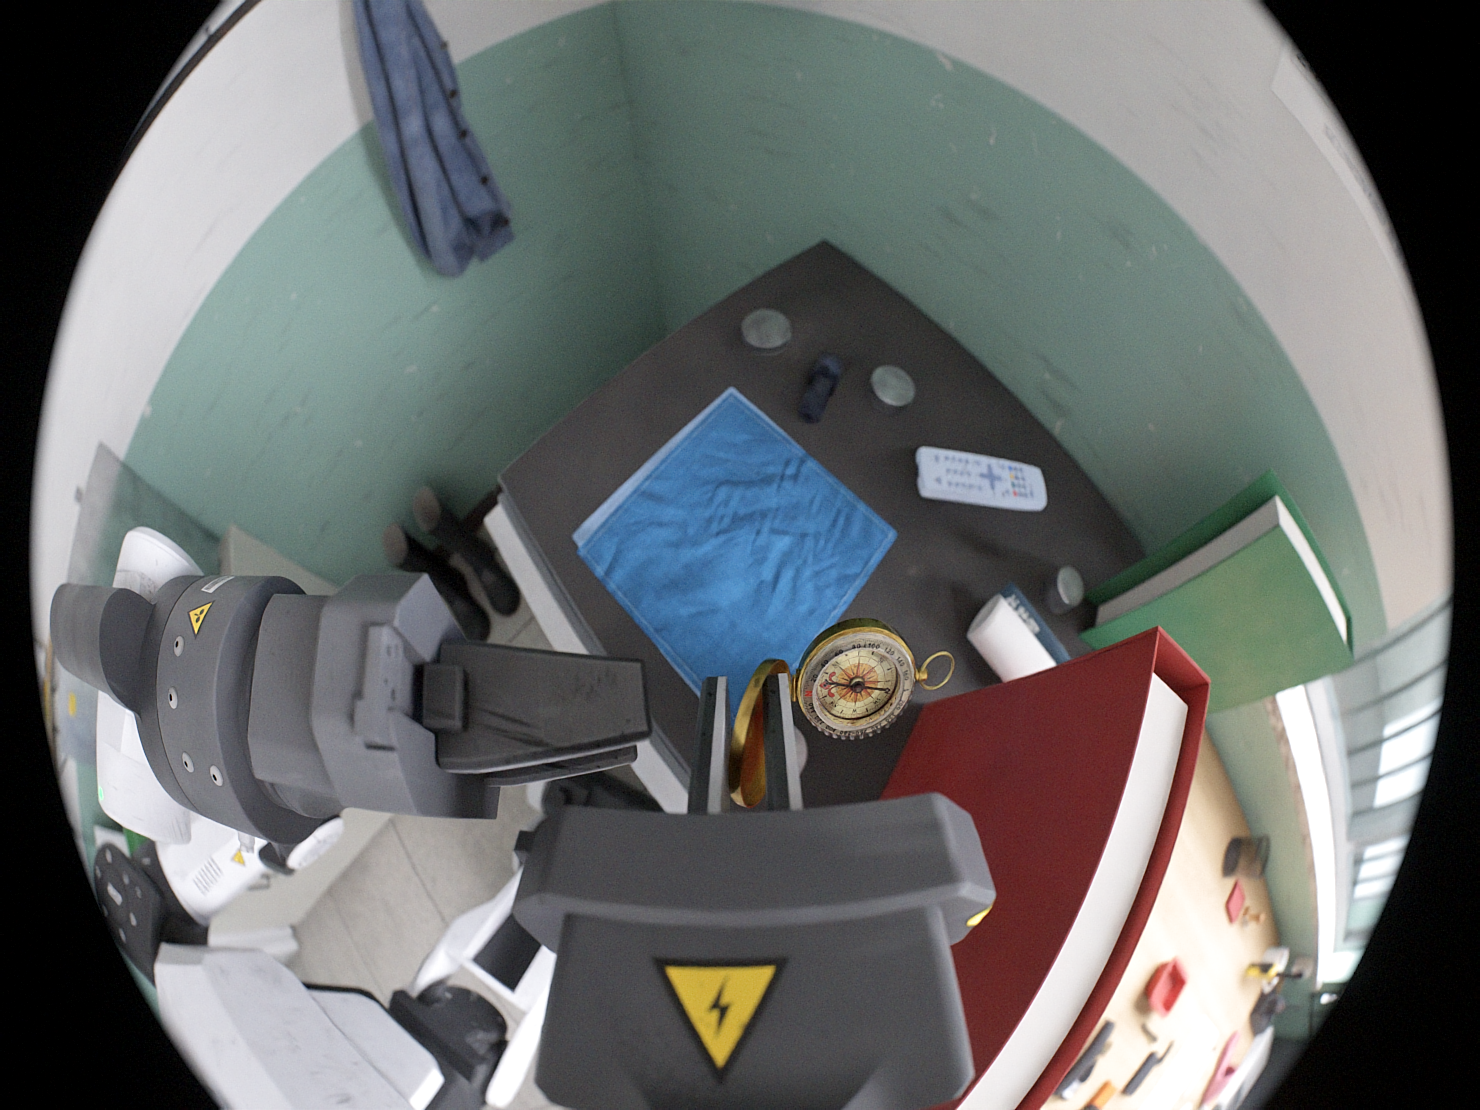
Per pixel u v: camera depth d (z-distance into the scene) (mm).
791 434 538
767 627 461
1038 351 498
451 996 323
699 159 768
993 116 325
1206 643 292
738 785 134
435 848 1071
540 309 1063
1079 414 494
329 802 91
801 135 557
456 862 1062
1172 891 378
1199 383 301
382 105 332
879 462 525
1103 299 367
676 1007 58
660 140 803
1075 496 511
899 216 542
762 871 79
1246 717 373
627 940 69
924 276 583
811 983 61
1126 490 481
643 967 64
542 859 82
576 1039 51
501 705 103
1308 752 238
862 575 477
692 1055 50
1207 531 264
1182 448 364
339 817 244
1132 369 382
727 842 85
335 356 664
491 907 447
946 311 593
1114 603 418
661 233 1086
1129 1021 300
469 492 1291
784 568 481
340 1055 99
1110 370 413
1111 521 498
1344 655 117
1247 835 369
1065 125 264
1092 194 295
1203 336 268
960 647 451
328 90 269
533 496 517
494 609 1317
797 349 584
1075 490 514
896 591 473
